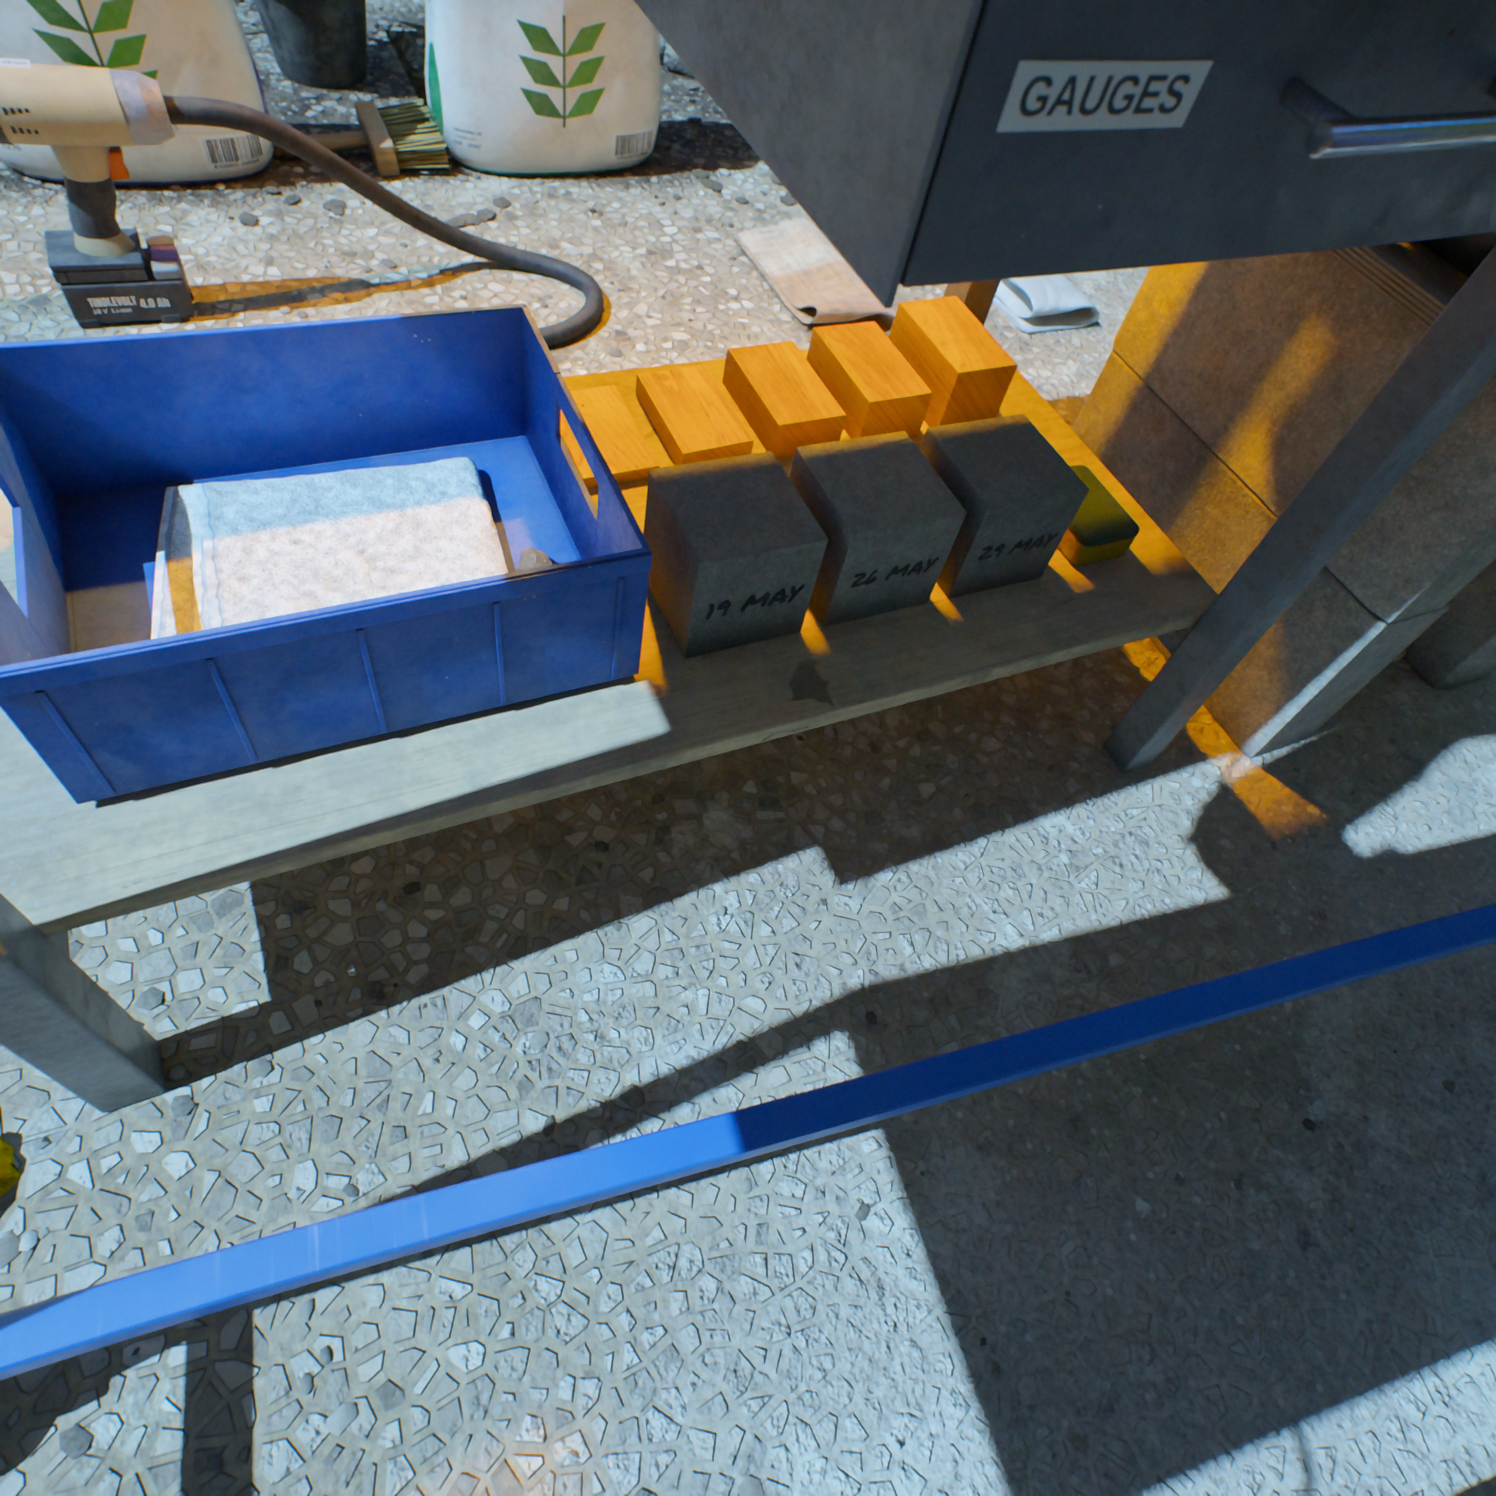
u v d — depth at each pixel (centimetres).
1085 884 91.6
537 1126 71.1
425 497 74.3
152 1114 67.3
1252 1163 78.6
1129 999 85.3
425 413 77.1
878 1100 56.1
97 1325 44.2
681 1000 78.5
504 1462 59.7
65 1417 57.7
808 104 40.4
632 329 131.2
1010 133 35.1
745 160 165.5
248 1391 59.6
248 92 128.3
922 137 34.5
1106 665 109.0
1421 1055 87.0
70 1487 56.1
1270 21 35.9
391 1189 67.1
